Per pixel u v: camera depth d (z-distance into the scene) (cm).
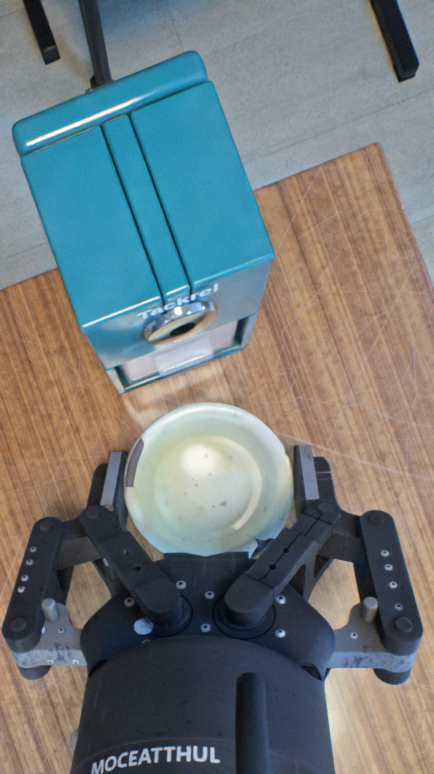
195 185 19.2
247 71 104.3
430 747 29.3
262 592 20.3
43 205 19.5
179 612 20.7
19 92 106.7
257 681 11.0
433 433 29.1
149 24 105.2
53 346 30.1
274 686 16.5
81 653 21.4
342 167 29.2
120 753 15.5
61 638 21.7
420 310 29.1
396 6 99.8
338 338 29.3
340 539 23.7
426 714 29.2
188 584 22.0
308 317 29.4
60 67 106.2
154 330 21.2
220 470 28.9
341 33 103.3
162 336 22.0
